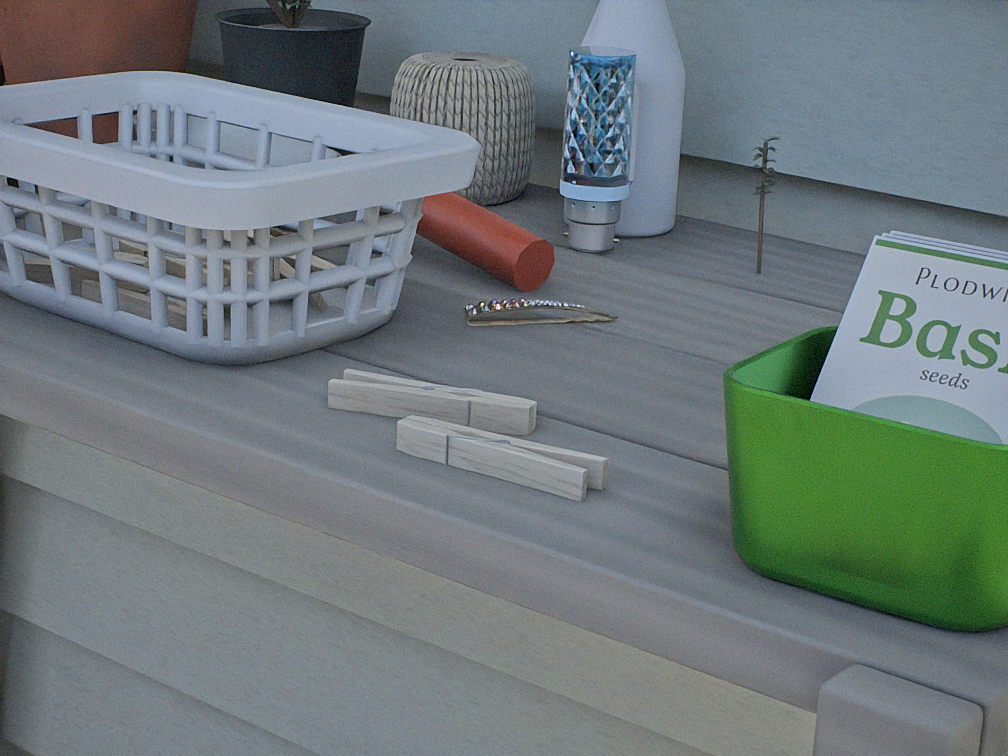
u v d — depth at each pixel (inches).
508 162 41.10
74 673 59.28
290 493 26.67
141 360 30.38
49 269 32.83
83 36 44.24
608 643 45.95
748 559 23.45
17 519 59.40
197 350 30.01
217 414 28.19
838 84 39.39
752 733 43.77
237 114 34.75
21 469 58.09
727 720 44.14
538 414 29.12
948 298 24.40
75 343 31.04
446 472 26.44
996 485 21.35
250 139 42.09
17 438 58.13
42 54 44.58
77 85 34.79
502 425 27.96
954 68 37.91
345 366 30.59
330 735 52.26
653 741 46.19
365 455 26.90
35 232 34.29
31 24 44.35
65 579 58.24
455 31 45.04
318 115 33.54
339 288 33.45
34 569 59.05
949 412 23.76
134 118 41.14
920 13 38.27
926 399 23.95
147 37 44.81
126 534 56.56
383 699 51.09
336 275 30.68
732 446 23.18
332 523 26.29
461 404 28.07
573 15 43.09
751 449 22.91
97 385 29.15
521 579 24.44
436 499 25.49
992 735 21.00
